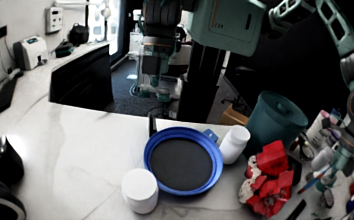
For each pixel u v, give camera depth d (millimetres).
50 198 140
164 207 202
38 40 618
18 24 407
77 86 1038
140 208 153
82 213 149
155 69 239
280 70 1582
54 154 226
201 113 919
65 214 130
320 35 775
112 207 180
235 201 219
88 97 1273
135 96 2233
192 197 226
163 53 252
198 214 196
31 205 98
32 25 587
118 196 202
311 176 249
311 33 910
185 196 227
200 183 252
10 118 234
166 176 257
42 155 208
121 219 165
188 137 355
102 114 387
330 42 605
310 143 388
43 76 533
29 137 226
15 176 113
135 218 174
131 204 147
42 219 92
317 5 139
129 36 3760
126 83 2605
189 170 275
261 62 2060
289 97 1394
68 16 1075
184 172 269
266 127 253
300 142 371
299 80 1216
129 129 358
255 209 165
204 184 251
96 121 356
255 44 481
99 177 224
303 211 158
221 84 3331
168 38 243
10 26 322
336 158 109
